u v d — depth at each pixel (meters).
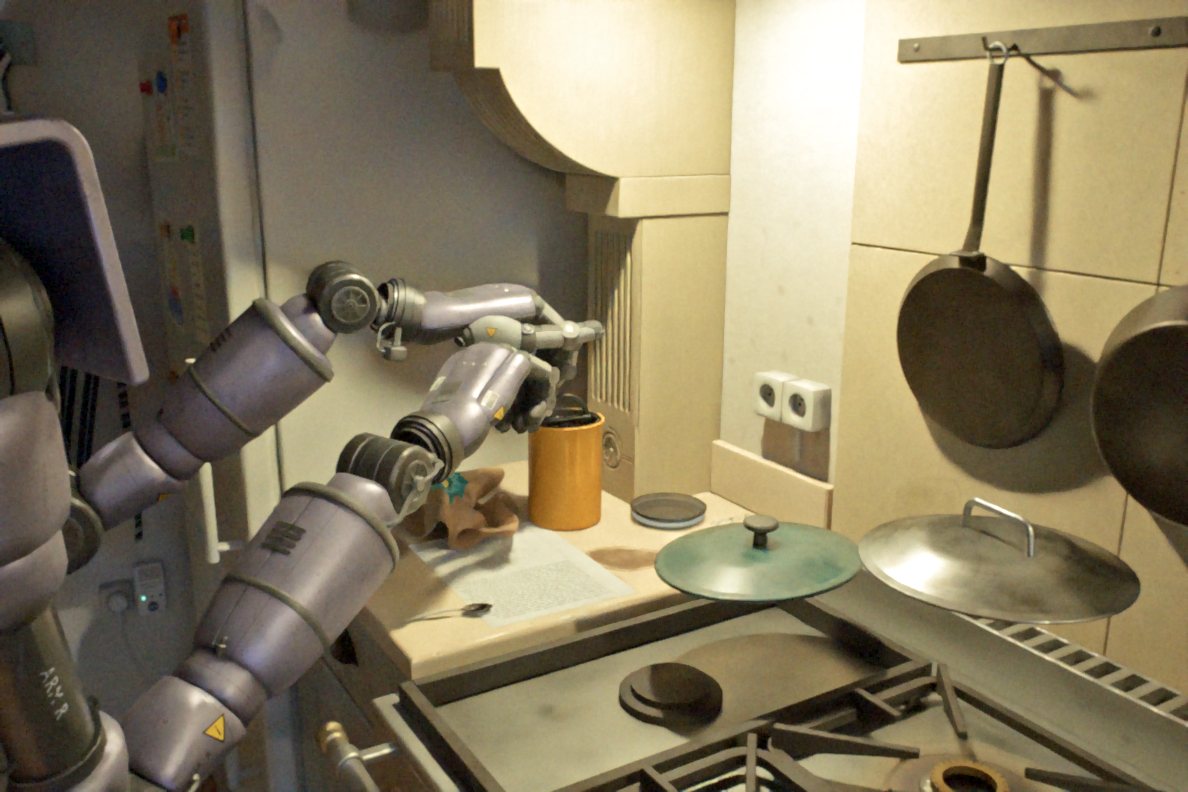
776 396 1.563
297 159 1.627
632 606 1.371
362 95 1.657
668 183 1.579
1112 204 1.091
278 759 1.842
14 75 2.085
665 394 1.671
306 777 1.881
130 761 0.941
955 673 1.272
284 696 1.821
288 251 1.652
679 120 1.569
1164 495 1.025
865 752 1.050
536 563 1.477
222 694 0.997
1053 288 1.163
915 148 1.300
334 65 1.625
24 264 0.634
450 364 1.387
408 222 1.744
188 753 0.953
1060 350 1.136
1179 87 1.017
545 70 1.438
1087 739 1.133
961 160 1.245
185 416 1.323
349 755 1.098
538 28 1.419
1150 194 1.056
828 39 1.427
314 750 1.759
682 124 1.573
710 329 1.689
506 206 1.829
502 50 1.399
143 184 2.250
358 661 1.461
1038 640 1.202
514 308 1.455
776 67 1.521
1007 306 1.159
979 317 1.197
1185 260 1.035
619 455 1.714
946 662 1.290
